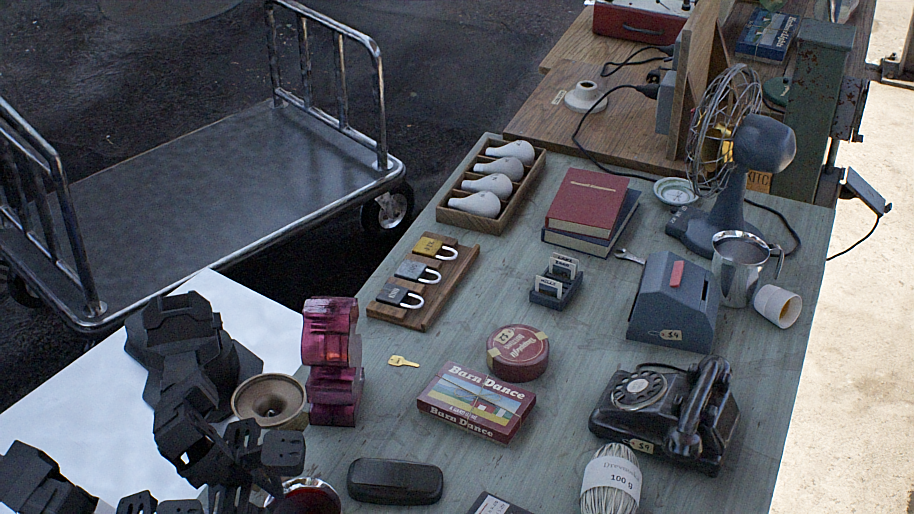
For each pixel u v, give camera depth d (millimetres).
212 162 3076
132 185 2976
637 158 2166
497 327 1772
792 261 1923
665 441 1451
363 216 3152
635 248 1954
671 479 1502
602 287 1860
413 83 4101
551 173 2162
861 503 2416
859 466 2509
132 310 2537
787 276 1887
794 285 1866
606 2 2638
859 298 3035
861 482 2468
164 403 1186
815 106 2087
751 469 1516
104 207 2885
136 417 1724
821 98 2072
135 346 1845
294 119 3282
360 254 3199
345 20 4585
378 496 1453
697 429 1475
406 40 4418
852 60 2610
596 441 1563
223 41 4419
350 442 1560
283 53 4319
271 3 3108
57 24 4592
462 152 3682
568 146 2207
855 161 3656
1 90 4084
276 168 3048
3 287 3063
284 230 2801
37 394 1765
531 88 4070
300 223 2832
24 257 2697
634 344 1738
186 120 3869
